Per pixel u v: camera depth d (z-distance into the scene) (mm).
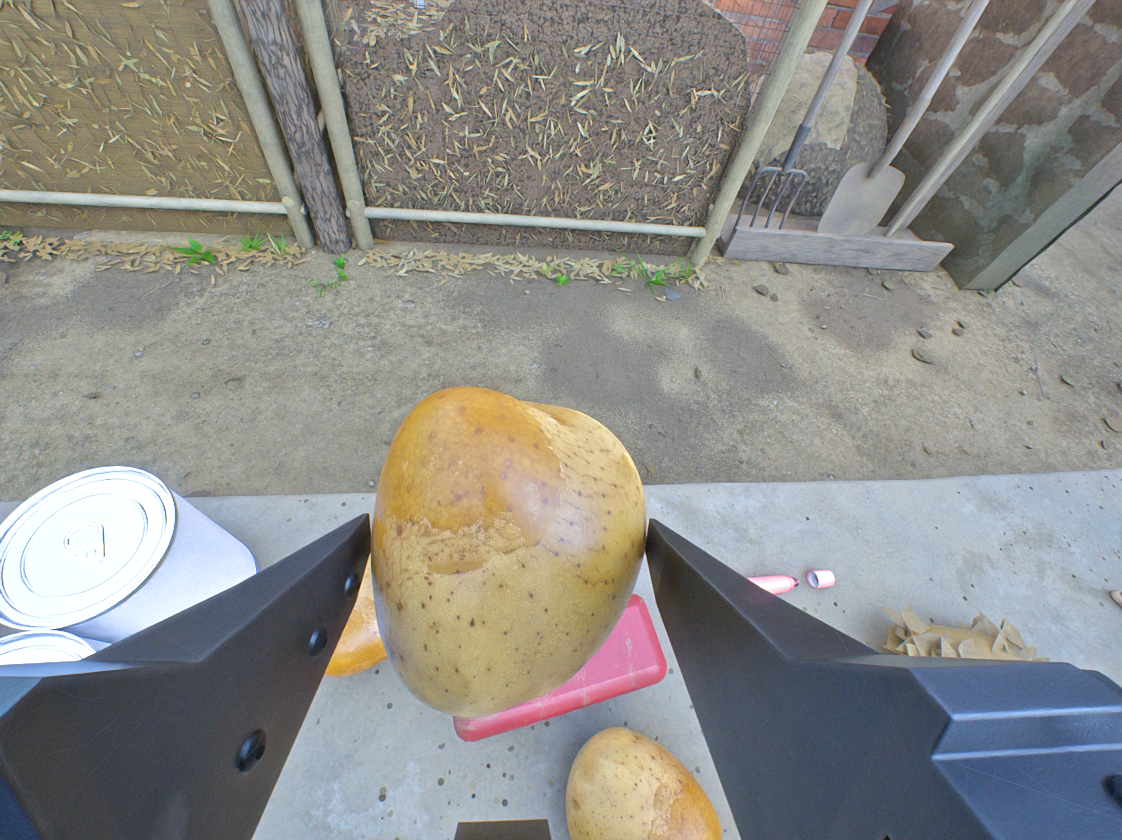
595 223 1471
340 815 256
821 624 79
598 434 123
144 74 1058
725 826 275
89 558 215
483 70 1125
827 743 62
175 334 1195
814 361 1451
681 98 1218
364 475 1051
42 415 1028
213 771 67
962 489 441
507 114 1211
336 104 1112
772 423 1291
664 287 1553
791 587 354
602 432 126
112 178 1248
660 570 114
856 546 392
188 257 1354
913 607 367
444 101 1174
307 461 1053
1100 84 1354
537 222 1443
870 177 1549
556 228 1520
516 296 1434
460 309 1375
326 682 290
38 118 1111
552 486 103
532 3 1024
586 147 1306
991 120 1554
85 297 1222
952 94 1795
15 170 1204
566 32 1075
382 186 1346
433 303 1374
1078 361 1637
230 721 70
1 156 1172
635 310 1472
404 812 261
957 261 1799
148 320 1208
